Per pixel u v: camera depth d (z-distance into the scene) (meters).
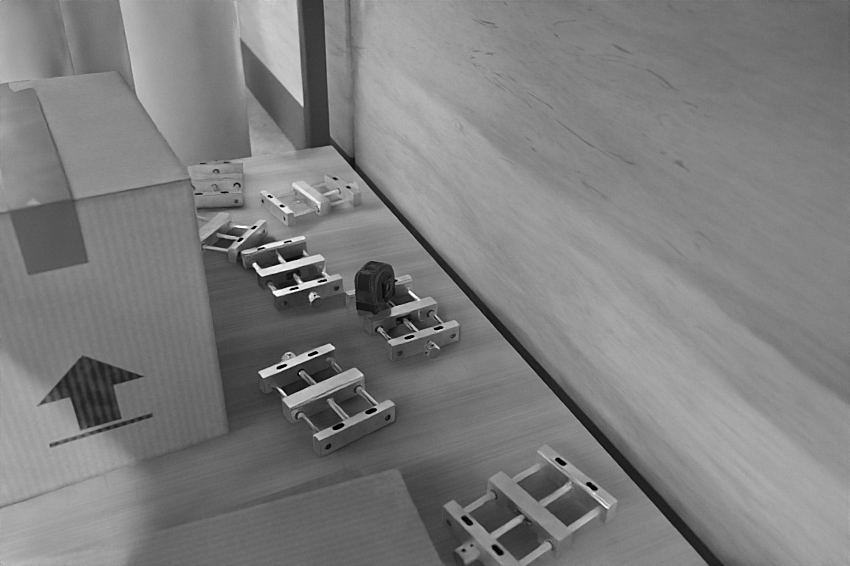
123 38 1.119
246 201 1.302
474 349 0.970
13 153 0.707
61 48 0.968
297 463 0.799
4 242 0.623
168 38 1.414
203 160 1.561
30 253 0.637
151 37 1.402
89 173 0.677
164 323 0.728
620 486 0.783
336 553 0.683
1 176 0.667
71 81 0.882
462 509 0.722
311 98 1.458
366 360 0.946
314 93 1.456
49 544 0.708
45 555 0.697
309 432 0.838
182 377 0.768
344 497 0.737
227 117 1.569
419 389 0.903
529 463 0.807
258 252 1.118
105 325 0.700
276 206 1.241
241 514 0.718
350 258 1.152
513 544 0.719
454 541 0.721
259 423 0.848
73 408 0.726
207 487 0.769
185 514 0.740
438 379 0.919
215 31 1.475
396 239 1.203
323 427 0.845
